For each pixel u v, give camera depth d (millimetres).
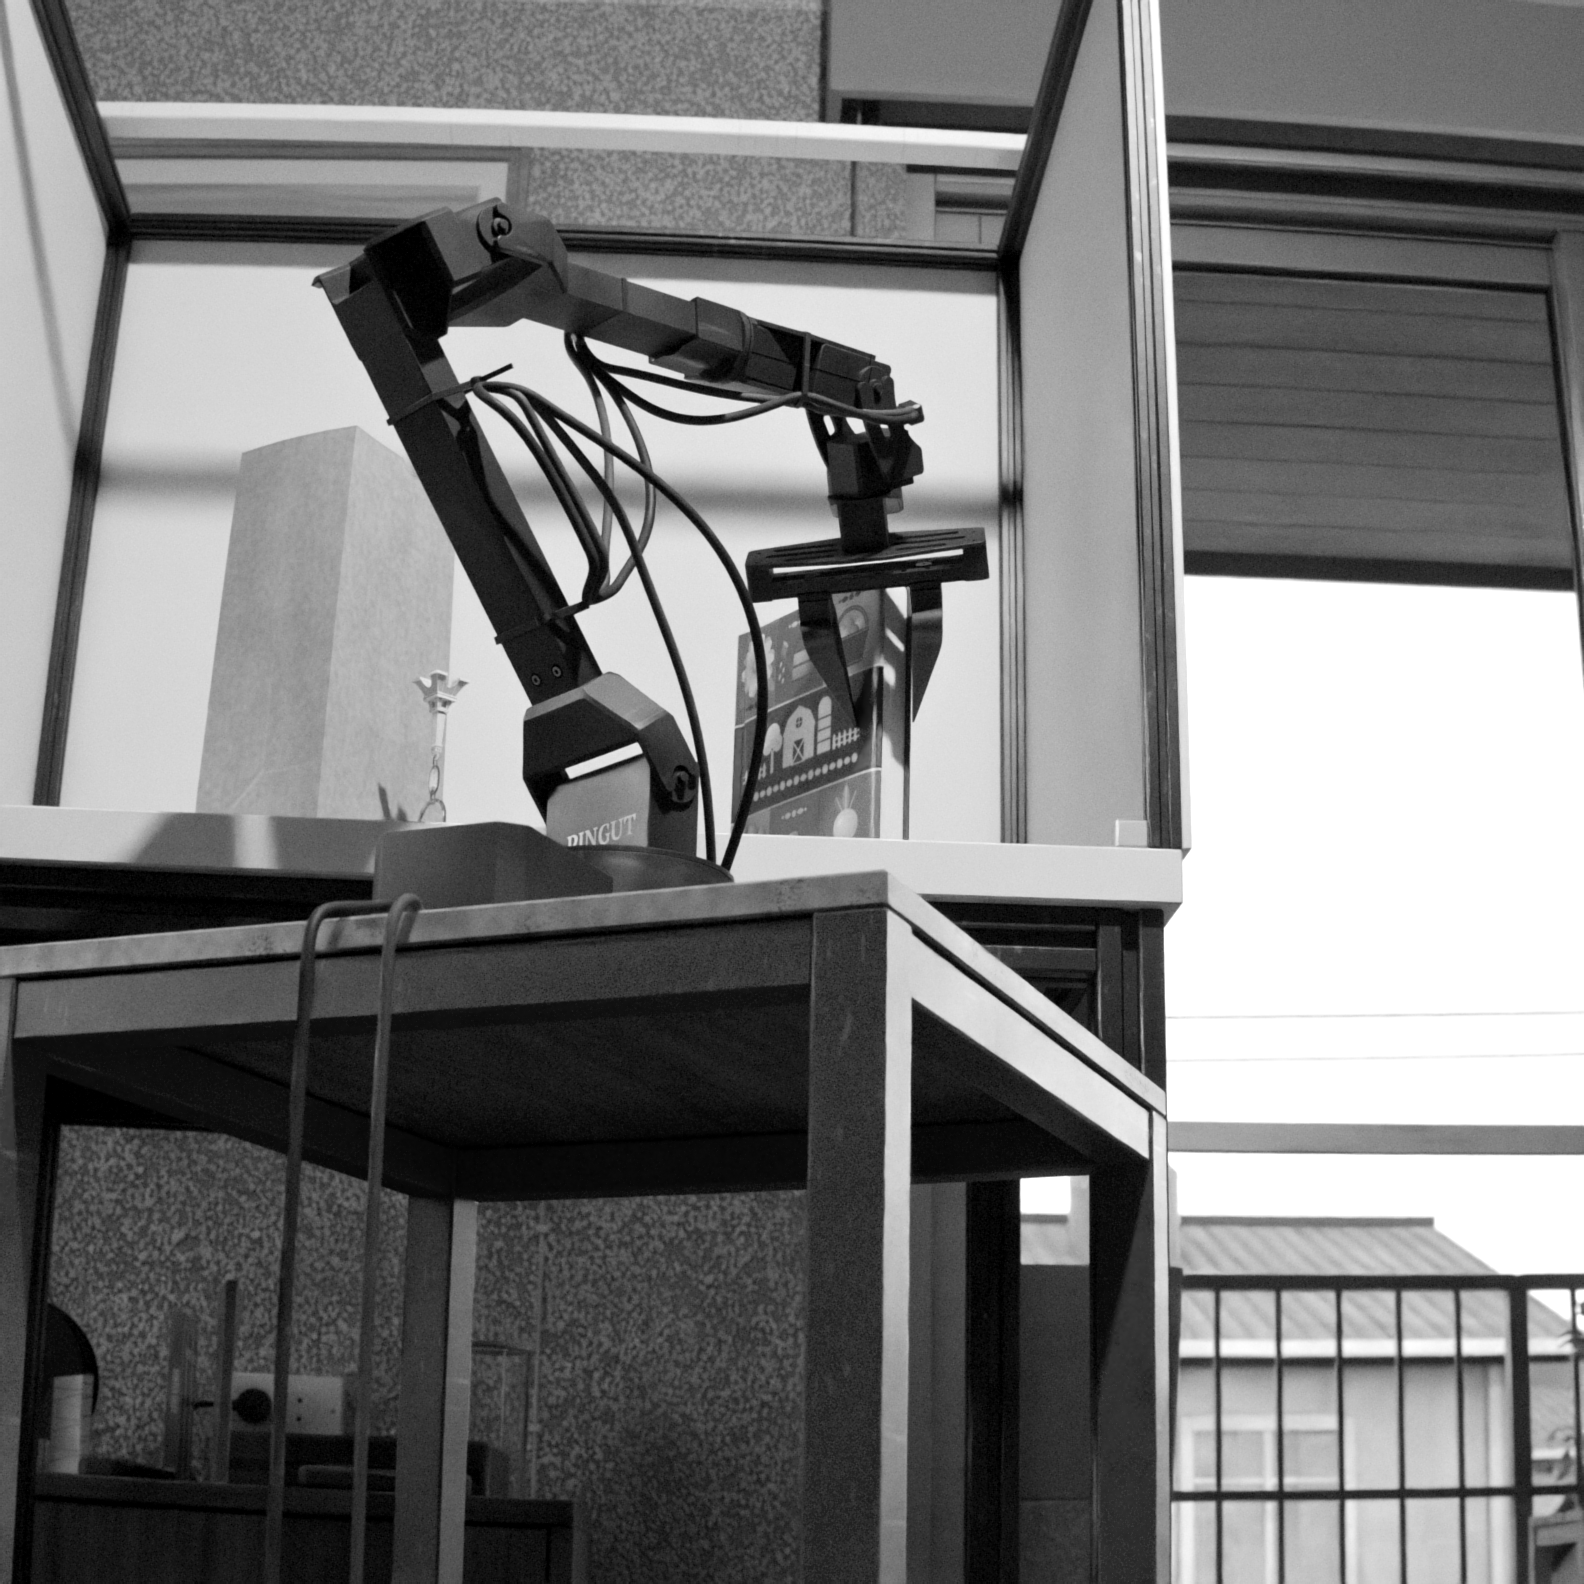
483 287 1404
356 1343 2656
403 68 3143
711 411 2344
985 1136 1473
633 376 1496
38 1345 2015
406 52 3152
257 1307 2662
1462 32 3091
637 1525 2611
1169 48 3057
